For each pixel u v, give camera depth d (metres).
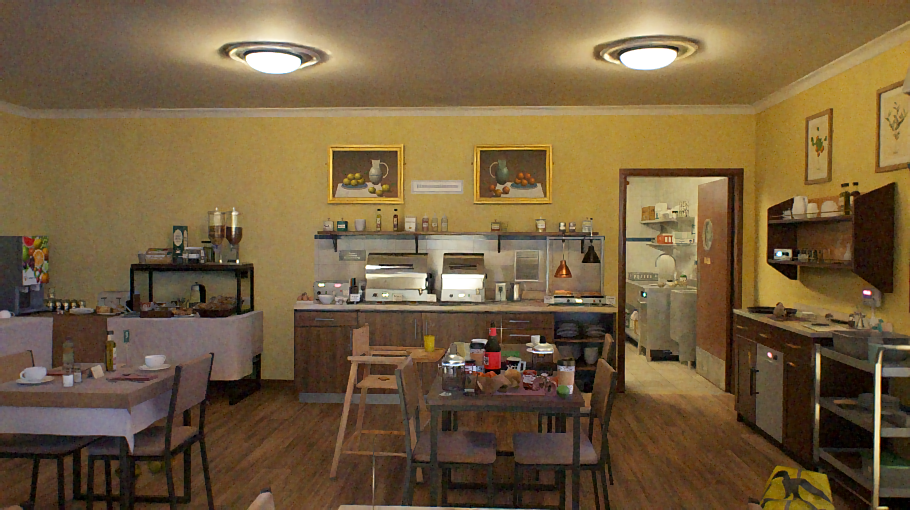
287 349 6.769
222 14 3.873
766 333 4.926
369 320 6.028
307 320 6.060
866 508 3.783
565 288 6.595
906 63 4.080
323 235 6.718
